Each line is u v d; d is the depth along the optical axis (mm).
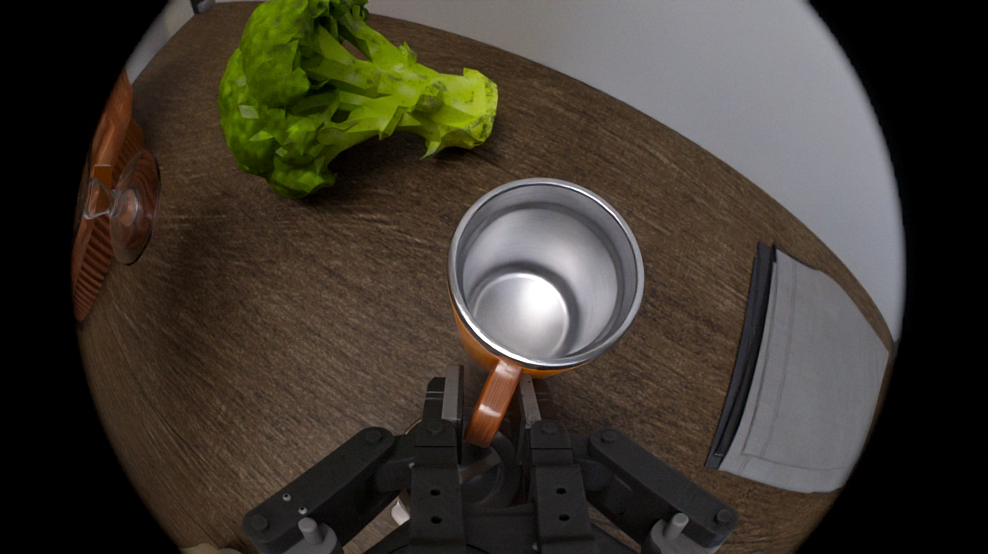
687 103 258
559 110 287
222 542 160
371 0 313
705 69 220
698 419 211
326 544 72
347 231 245
